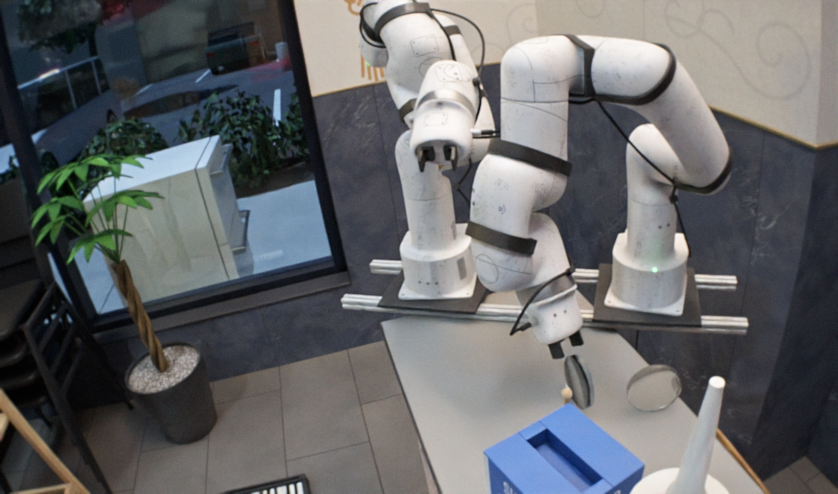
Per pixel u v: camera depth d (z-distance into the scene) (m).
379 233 2.167
